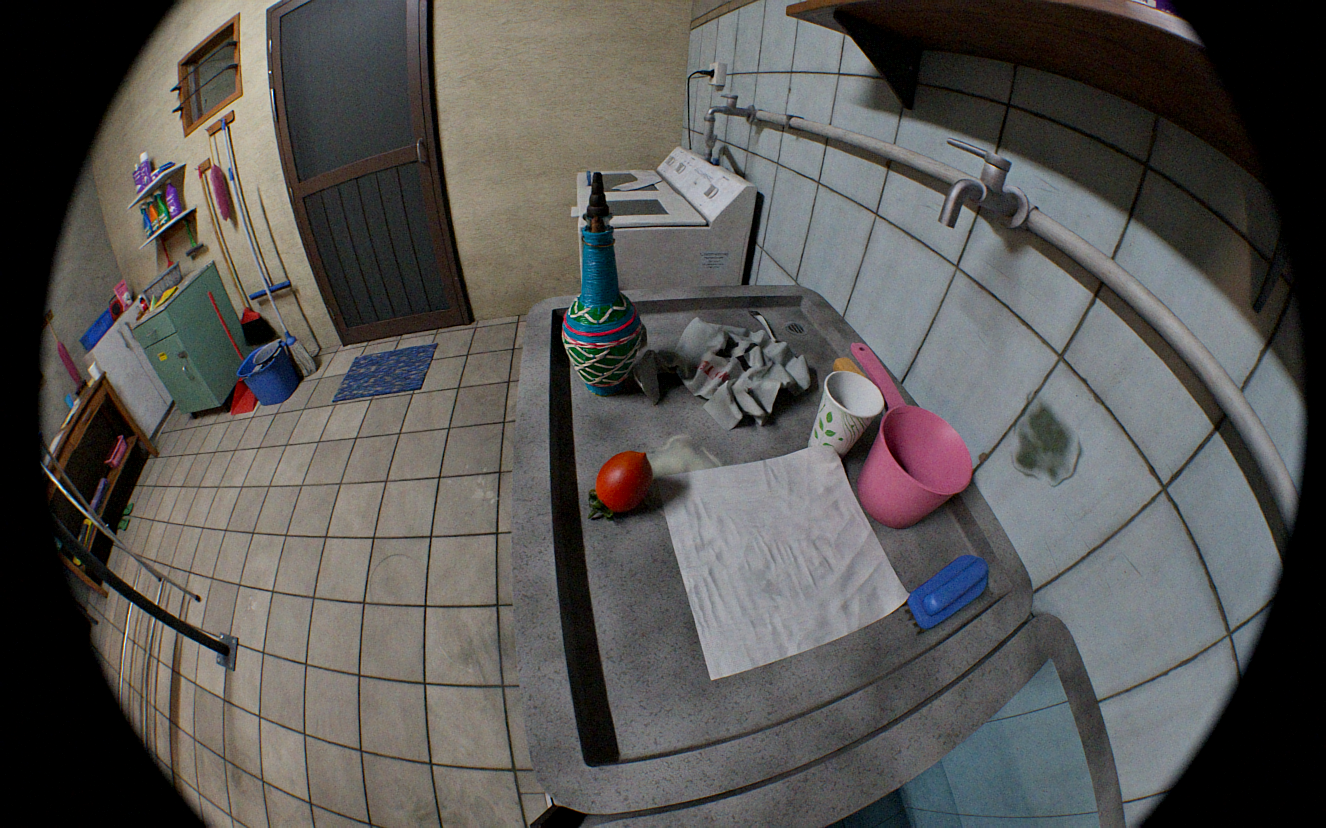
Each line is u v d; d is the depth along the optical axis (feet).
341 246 4.597
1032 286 1.011
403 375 5.310
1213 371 0.266
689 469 1.543
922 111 1.279
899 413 1.408
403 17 2.767
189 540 2.233
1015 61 0.658
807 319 2.473
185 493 2.689
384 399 4.913
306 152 3.277
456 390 5.181
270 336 4.792
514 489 1.285
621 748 0.776
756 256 3.465
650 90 4.529
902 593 1.126
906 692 0.795
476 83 3.785
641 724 0.838
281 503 3.290
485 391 5.212
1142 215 0.458
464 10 2.899
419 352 5.743
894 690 0.806
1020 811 0.438
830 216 2.268
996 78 0.811
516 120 4.380
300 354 4.823
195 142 1.781
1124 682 0.396
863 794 0.538
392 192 4.740
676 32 3.911
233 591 2.161
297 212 3.813
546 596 1.020
